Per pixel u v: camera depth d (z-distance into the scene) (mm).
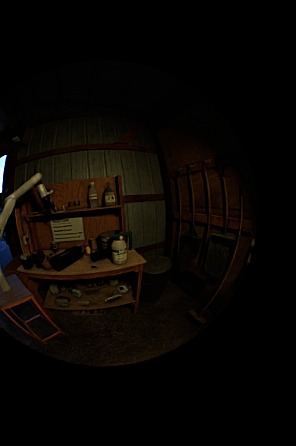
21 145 1205
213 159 521
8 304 271
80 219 1245
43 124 1229
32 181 709
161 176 1577
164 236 1650
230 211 444
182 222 1229
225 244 453
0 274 405
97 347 376
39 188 769
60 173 1364
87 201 1251
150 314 814
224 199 518
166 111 1179
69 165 1391
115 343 435
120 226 1300
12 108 769
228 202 465
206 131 444
